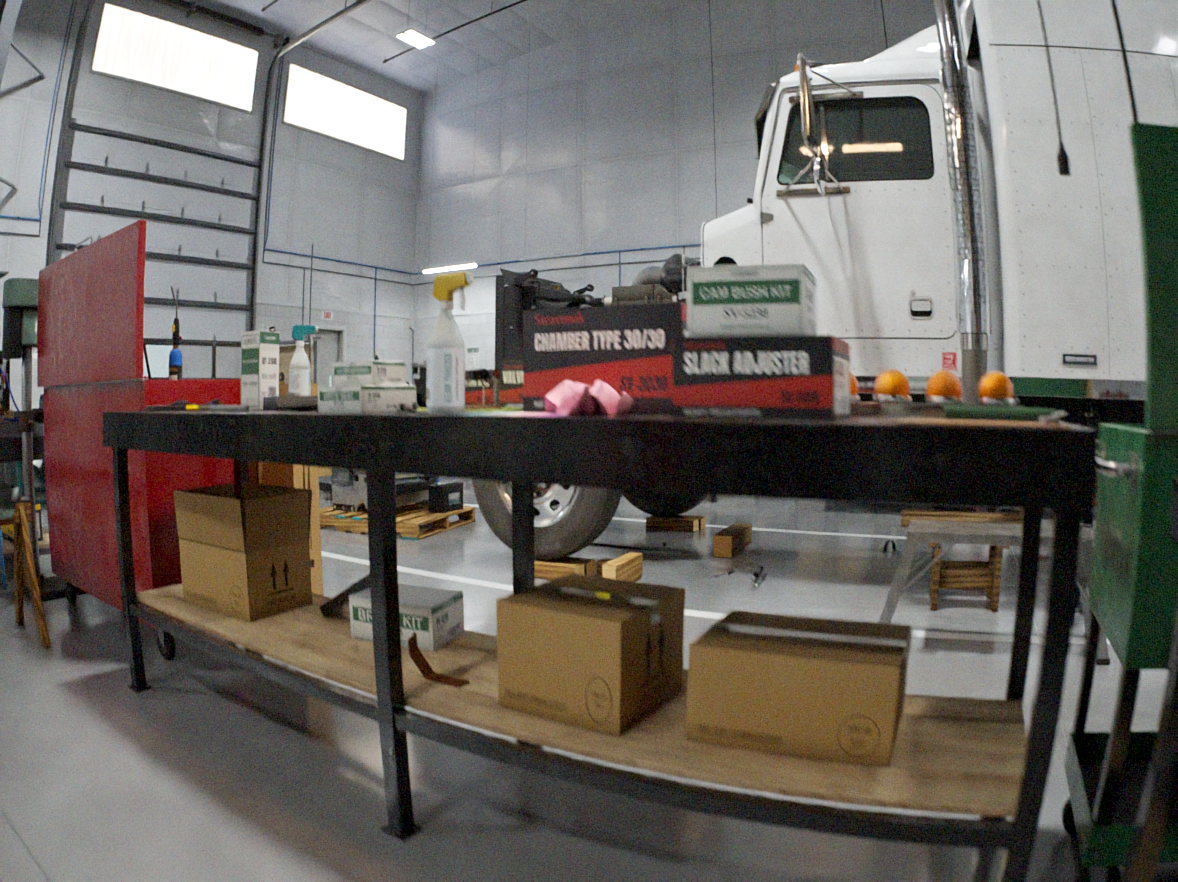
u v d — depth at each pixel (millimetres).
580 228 13520
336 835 1740
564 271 13702
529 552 2321
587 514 4598
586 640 1661
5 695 2108
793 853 1702
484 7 11972
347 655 2100
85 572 3090
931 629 3460
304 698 2640
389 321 14755
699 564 5155
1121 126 2982
